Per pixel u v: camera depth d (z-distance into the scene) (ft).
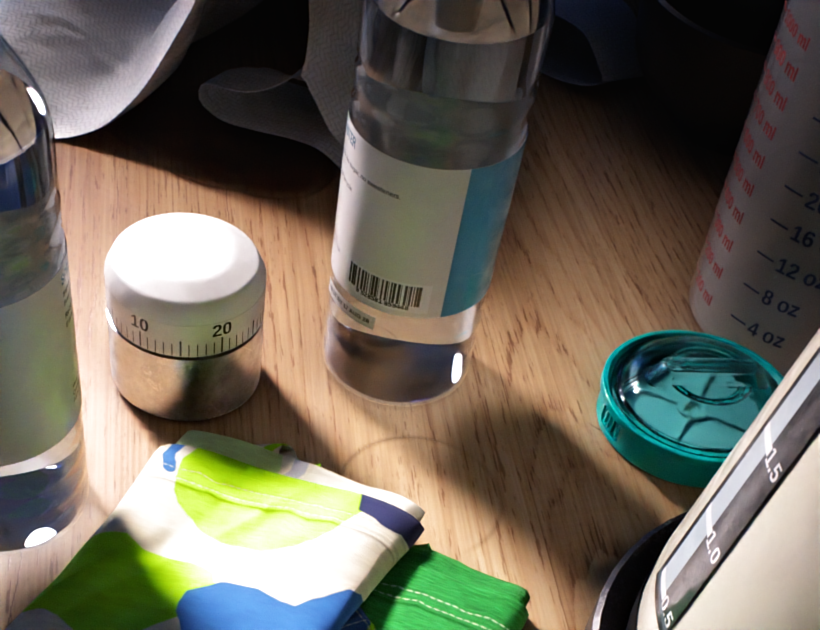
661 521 1.530
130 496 1.423
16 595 1.376
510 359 1.705
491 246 1.458
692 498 1.560
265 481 1.441
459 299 1.488
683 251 1.897
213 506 1.415
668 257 1.885
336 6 1.851
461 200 1.368
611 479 1.570
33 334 1.179
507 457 1.581
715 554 1.106
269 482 1.439
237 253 1.474
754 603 1.053
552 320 1.767
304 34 2.223
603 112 2.136
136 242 1.470
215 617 1.262
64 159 1.918
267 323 1.712
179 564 1.348
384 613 1.328
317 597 1.274
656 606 1.218
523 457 1.584
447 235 1.402
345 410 1.613
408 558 1.400
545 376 1.688
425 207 1.372
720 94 1.899
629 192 1.988
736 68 1.854
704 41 1.856
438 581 1.368
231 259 1.464
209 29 2.133
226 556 1.344
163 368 1.495
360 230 1.437
